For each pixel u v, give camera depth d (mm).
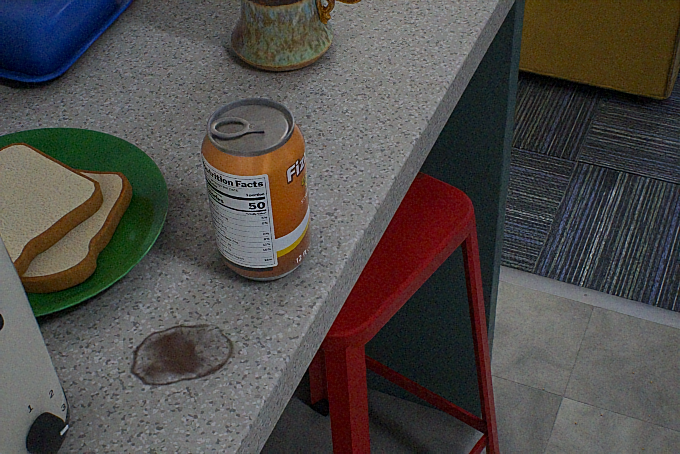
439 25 945
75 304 716
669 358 1815
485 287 1517
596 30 2221
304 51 890
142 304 714
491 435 1448
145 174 786
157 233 733
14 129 859
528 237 2043
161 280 729
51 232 723
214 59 920
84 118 866
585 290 1934
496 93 1287
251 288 721
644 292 1928
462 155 1373
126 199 766
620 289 1936
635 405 1746
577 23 2228
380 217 787
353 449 1138
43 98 888
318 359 1668
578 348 1838
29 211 738
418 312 1612
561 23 2243
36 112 874
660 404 1746
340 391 1091
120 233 753
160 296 719
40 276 707
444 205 1170
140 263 742
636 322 1876
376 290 1082
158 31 956
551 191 2135
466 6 966
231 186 660
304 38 888
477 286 1245
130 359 679
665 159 2193
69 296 703
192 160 822
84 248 724
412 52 916
